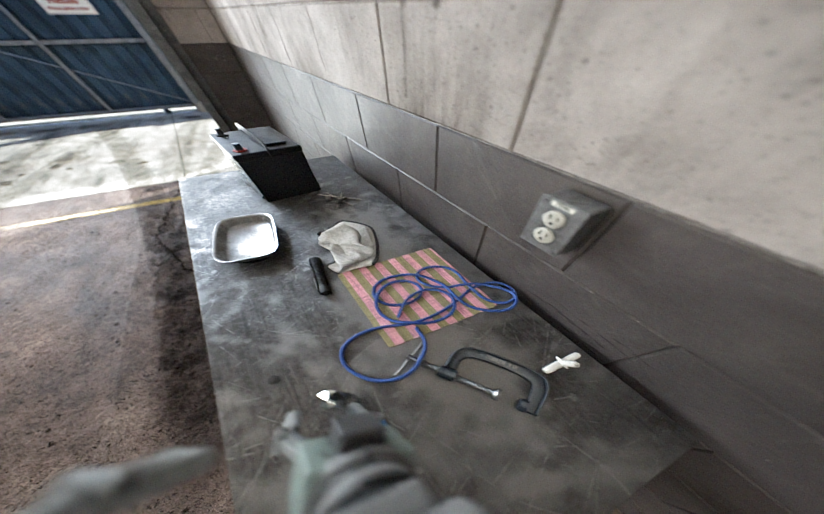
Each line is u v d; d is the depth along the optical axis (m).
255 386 0.438
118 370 1.231
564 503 0.335
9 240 1.926
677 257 0.297
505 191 0.461
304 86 1.035
